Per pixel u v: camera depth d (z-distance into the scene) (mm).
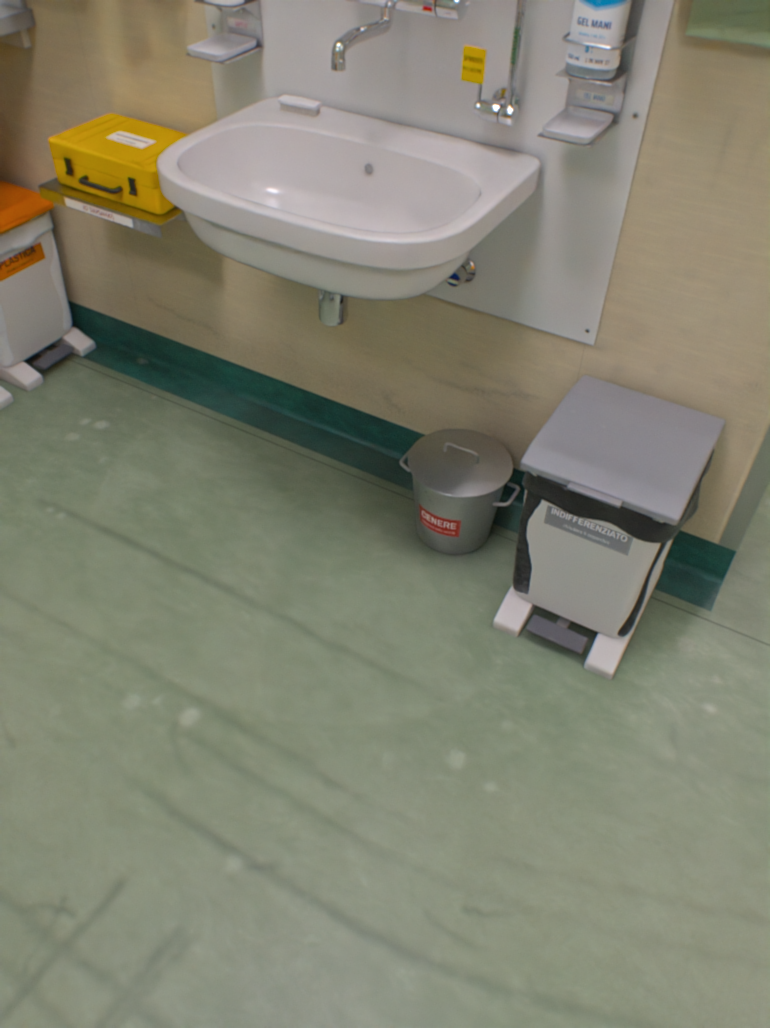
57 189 1956
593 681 1755
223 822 1519
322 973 1346
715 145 1424
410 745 1638
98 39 1946
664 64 1392
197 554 1988
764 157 1398
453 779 1589
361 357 2116
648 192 1523
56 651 1779
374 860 1476
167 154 1540
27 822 1513
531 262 1716
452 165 1539
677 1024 1309
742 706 1721
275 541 2024
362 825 1521
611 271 1645
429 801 1556
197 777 1581
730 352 1623
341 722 1671
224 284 2209
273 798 1554
